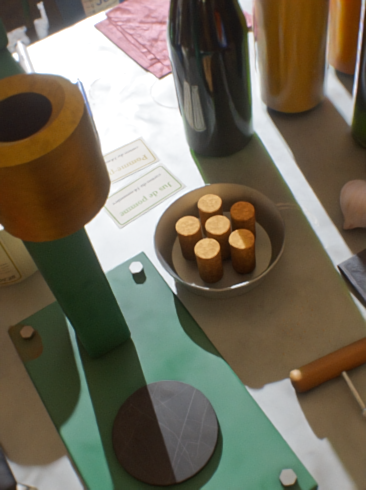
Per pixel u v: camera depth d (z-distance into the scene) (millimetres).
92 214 243
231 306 581
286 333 557
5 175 210
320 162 674
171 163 702
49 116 237
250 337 559
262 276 559
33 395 552
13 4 2519
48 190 220
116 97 785
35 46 880
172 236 626
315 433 499
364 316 557
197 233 581
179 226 585
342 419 503
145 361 549
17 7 2499
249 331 563
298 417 509
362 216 584
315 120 714
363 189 584
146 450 495
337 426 500
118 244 642
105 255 636
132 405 520
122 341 558
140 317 576
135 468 488
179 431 501
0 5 2530
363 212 580
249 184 668
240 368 543
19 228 237
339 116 713
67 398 537
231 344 558
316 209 636
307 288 582
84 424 521
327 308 567
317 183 657
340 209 632
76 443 511
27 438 528
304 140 697
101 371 548
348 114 713
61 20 2390
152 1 901
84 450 507
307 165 674
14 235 244
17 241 591
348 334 548
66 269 446
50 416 530
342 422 502
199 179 682
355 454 485
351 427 498
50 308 595
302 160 679
